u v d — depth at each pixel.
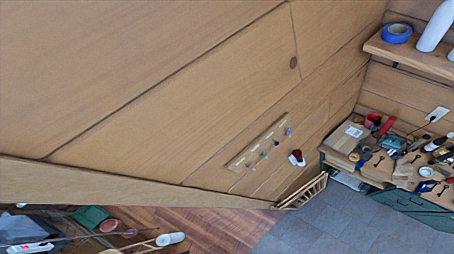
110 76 0.188
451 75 0.529
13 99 0.152
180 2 0.192
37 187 0.194
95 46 0.167
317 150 1.108
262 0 0.256
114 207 1.716
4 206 1.343
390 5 0.553
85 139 0.207
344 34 0.477
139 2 0.170
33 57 0.146
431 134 0.987
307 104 0.584
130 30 0.177
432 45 0.527
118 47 0.179
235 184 0.571
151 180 0.309
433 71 0.544
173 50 0.215
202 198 0.455
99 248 1.585
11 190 0.180
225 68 0.281
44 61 0.151
